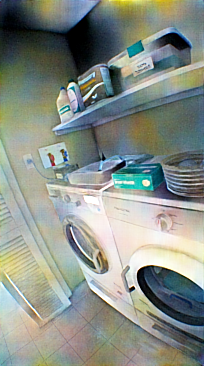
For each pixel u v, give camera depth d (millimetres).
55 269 1279
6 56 933
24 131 1098
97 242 791
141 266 568
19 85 1034
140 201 506
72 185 831
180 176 391
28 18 875
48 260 1233
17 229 983
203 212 358
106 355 824
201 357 589
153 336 884
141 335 915
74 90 978
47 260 1227
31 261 1056
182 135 961
